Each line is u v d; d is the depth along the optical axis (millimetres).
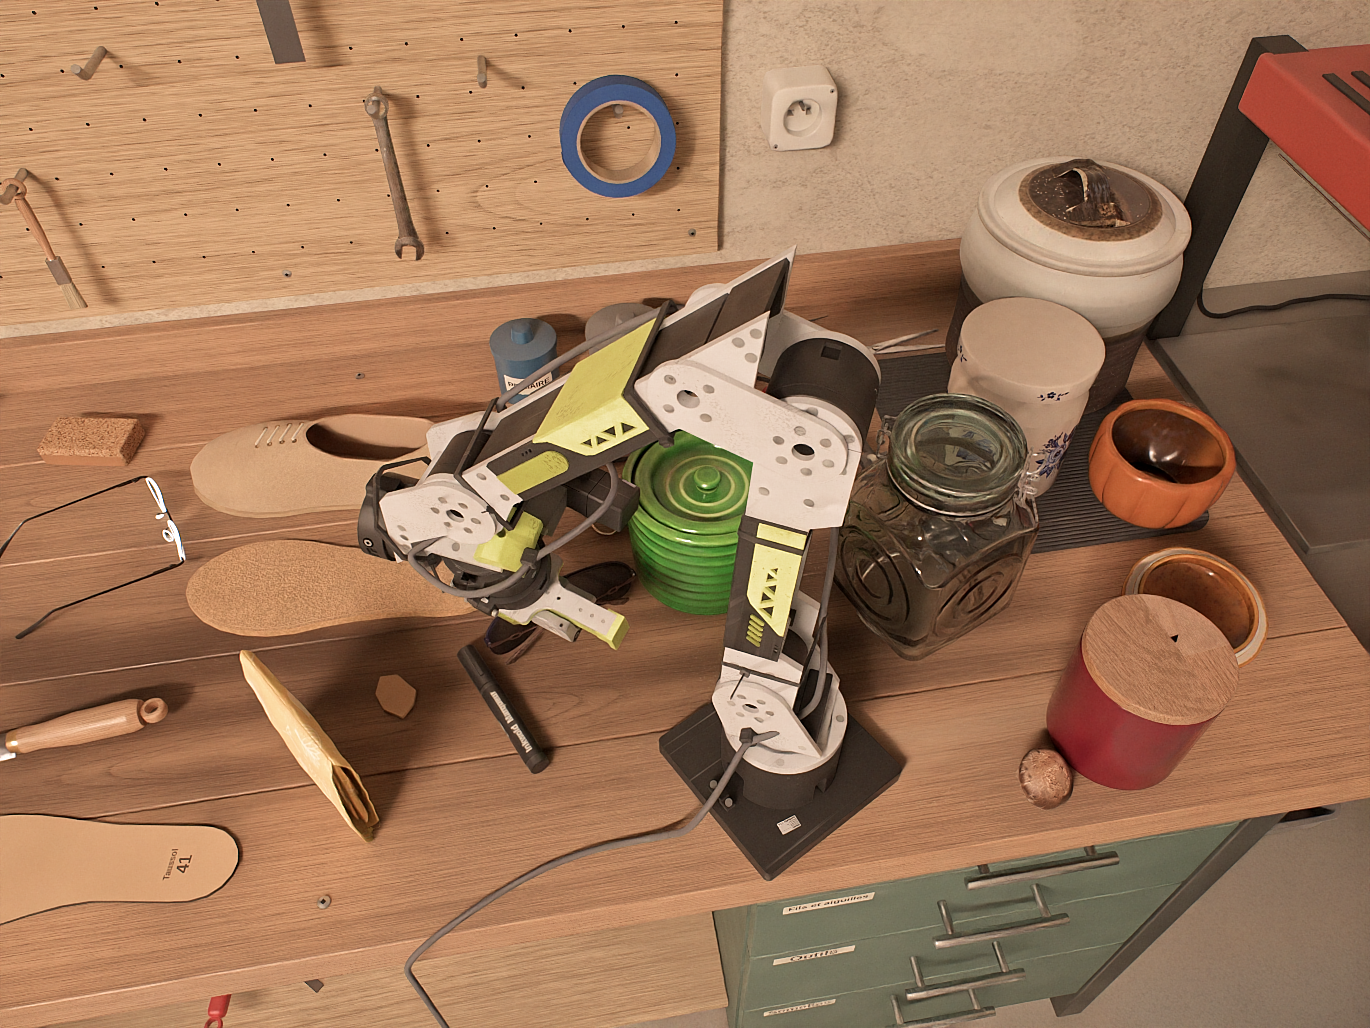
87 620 924
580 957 1391
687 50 970
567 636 793
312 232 1048
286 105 946
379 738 843
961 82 1062
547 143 1017
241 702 867
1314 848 1698
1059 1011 1514
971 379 939
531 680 879
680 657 894
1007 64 1055
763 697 691
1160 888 1123
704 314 522
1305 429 1145
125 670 889
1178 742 743
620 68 972
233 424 1092
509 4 912
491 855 777
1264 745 834
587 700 866
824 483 526
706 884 762
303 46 909
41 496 1025
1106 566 958
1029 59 1055
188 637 911
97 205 988
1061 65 1066
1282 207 1261
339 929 741
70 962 727
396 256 1085
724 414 504
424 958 765
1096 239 950
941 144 1113
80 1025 1338
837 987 1206
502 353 1062
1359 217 904
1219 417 1159
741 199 1124
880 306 1220
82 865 771
